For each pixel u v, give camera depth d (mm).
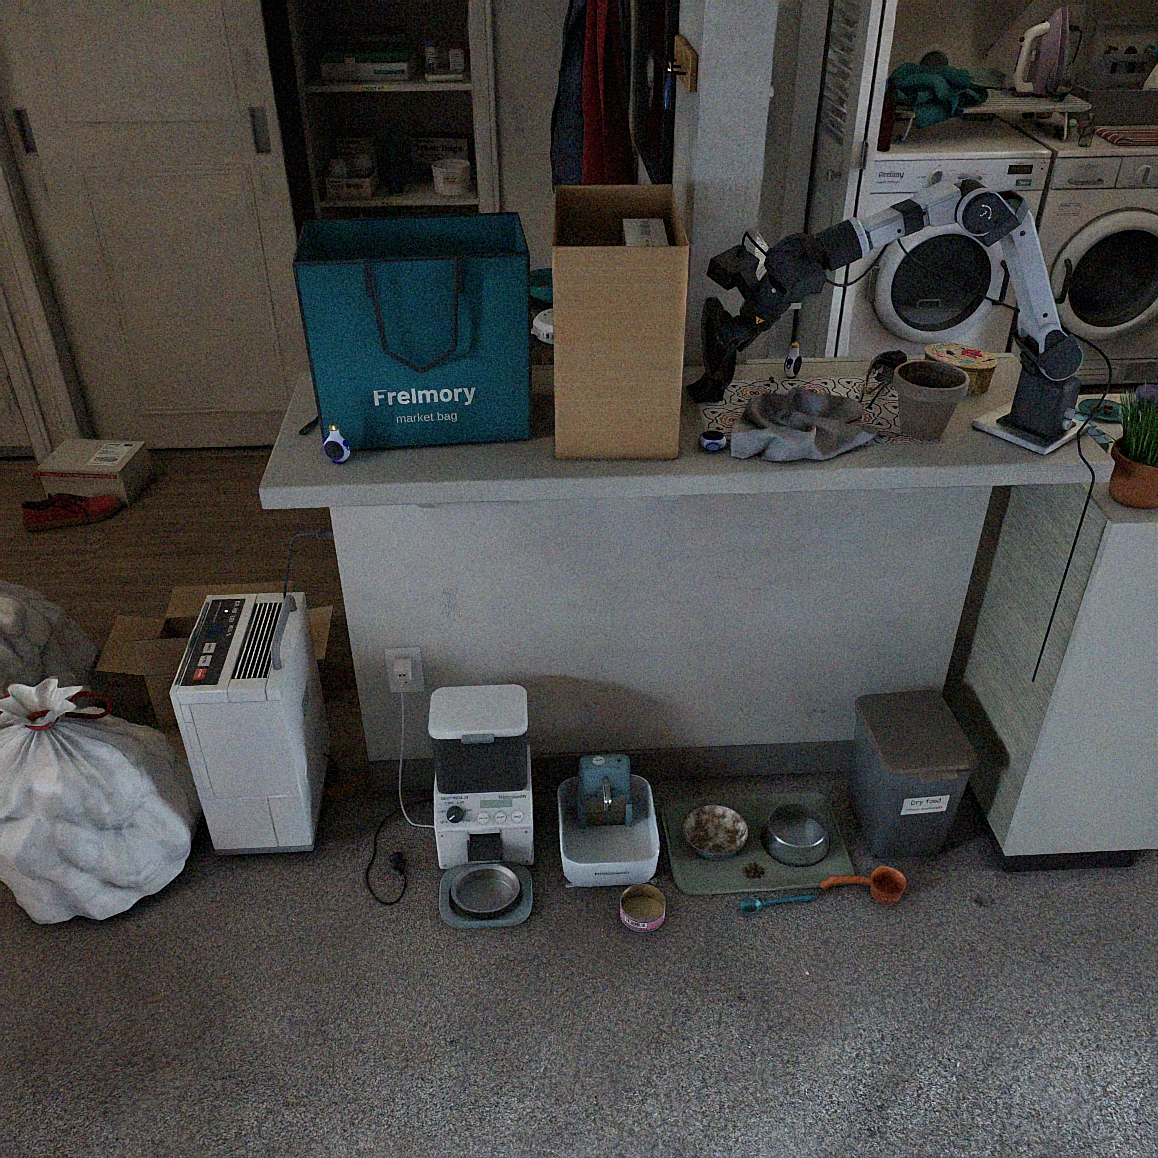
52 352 3373
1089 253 4155
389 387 1649
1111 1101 1790
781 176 3214
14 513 3326
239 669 2032
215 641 2055
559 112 2792
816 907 2111
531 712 2276
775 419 1760
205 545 3176
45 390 3459
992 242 1530
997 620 2147
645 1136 1745
